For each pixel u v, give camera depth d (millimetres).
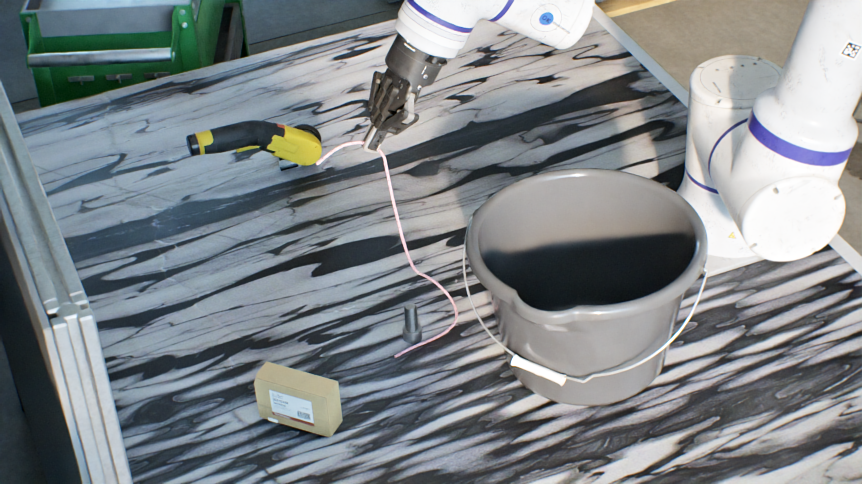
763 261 2690
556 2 2198
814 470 2310
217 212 2881
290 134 2895
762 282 2647
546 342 2331
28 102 4537
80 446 1192
